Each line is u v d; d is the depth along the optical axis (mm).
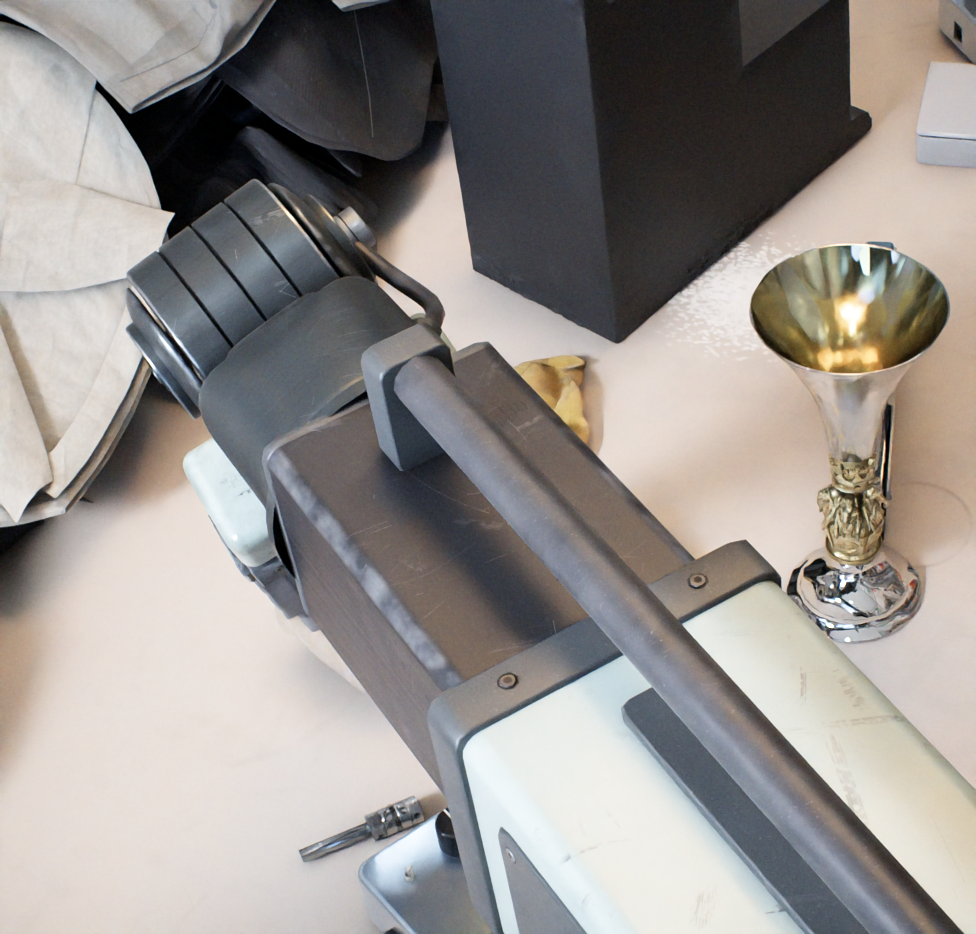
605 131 1078
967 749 960
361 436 623
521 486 549
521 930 564
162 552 1108
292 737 1014
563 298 1184
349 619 622
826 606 1015
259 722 1022
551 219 1146
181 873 965
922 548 1047
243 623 1068
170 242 715
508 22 1066
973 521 1055
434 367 584
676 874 496
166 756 1014
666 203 1149
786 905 484
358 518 600
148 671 1053
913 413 1112
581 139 1084
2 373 1082
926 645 1005
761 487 1089
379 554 590
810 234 1221
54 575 1106
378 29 1221
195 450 839
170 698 1039
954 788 503
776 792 475
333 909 942
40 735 1032
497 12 1067
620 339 1175
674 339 1174
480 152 1153
